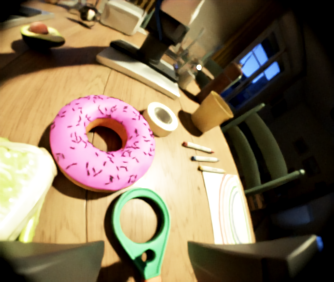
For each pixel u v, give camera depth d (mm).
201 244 57
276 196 1457
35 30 99
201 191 177
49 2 238
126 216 104
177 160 183
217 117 226
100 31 296
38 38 103
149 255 92
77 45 194
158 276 73
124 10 301
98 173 81
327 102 1225
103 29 320
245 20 899
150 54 247
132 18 332
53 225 65
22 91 92
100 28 313
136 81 234
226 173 249
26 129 84
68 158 74
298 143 2508
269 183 352
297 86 1934
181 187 160
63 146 75
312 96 1705
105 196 104
